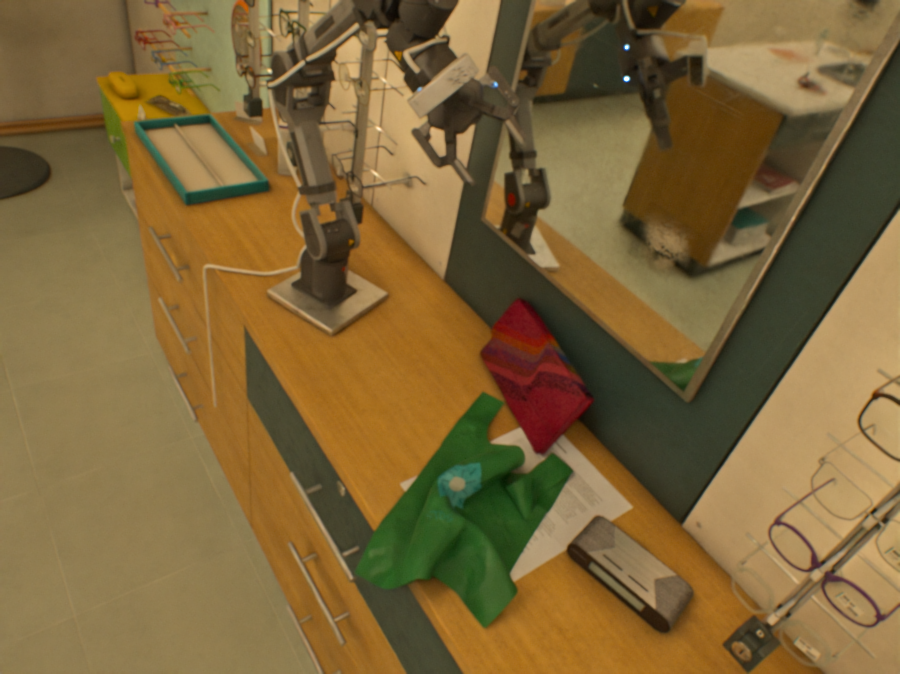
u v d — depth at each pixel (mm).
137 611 1598
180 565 1700
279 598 1679
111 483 1841
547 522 994
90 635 1540
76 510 1764
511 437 1109
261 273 1315
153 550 1718
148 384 2125
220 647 1568
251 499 1616
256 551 1763
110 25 3059
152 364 2190
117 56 3154
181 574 1683
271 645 1591
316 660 1360
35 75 3016
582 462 1094
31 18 2877
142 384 2121
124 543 1719
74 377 2096
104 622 1567
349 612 1192
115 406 2039
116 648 1529
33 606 1567
